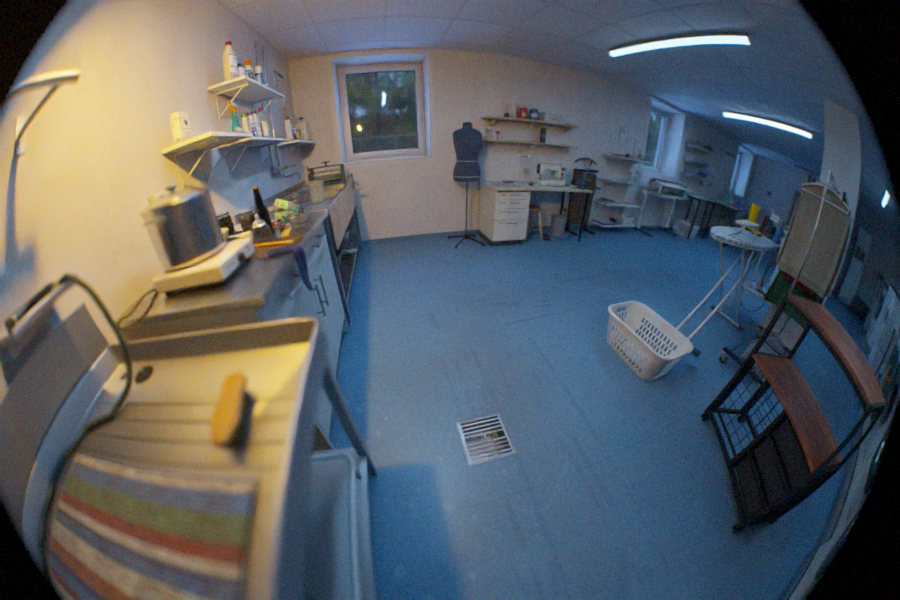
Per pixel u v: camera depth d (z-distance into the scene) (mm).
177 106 731
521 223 3076
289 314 843
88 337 400
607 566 614
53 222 268
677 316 1864
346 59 2233
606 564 621
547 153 3186
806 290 783
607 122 3012
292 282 904
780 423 502
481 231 3491
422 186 3180
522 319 1946
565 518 811
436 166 3071
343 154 2865
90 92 263
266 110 1702
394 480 1004
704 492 720
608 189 3631
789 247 849
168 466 309
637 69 1984
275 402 459
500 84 2607
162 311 551
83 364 368
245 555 222
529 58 2412
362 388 1445
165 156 729
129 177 555
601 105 2861
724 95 1603
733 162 3627
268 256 811
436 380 1487
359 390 1432
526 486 950
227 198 1258
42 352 230
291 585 192
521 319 1947
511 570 676
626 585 529
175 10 455
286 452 307
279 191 2061
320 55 2087
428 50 2270
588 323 1864
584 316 1942
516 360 1591
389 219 3337
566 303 2108
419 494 951
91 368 391
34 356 201
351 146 3015
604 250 3146
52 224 266
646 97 2806
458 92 2607
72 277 267
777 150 2292
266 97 1417
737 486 606
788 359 650
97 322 447
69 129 240
